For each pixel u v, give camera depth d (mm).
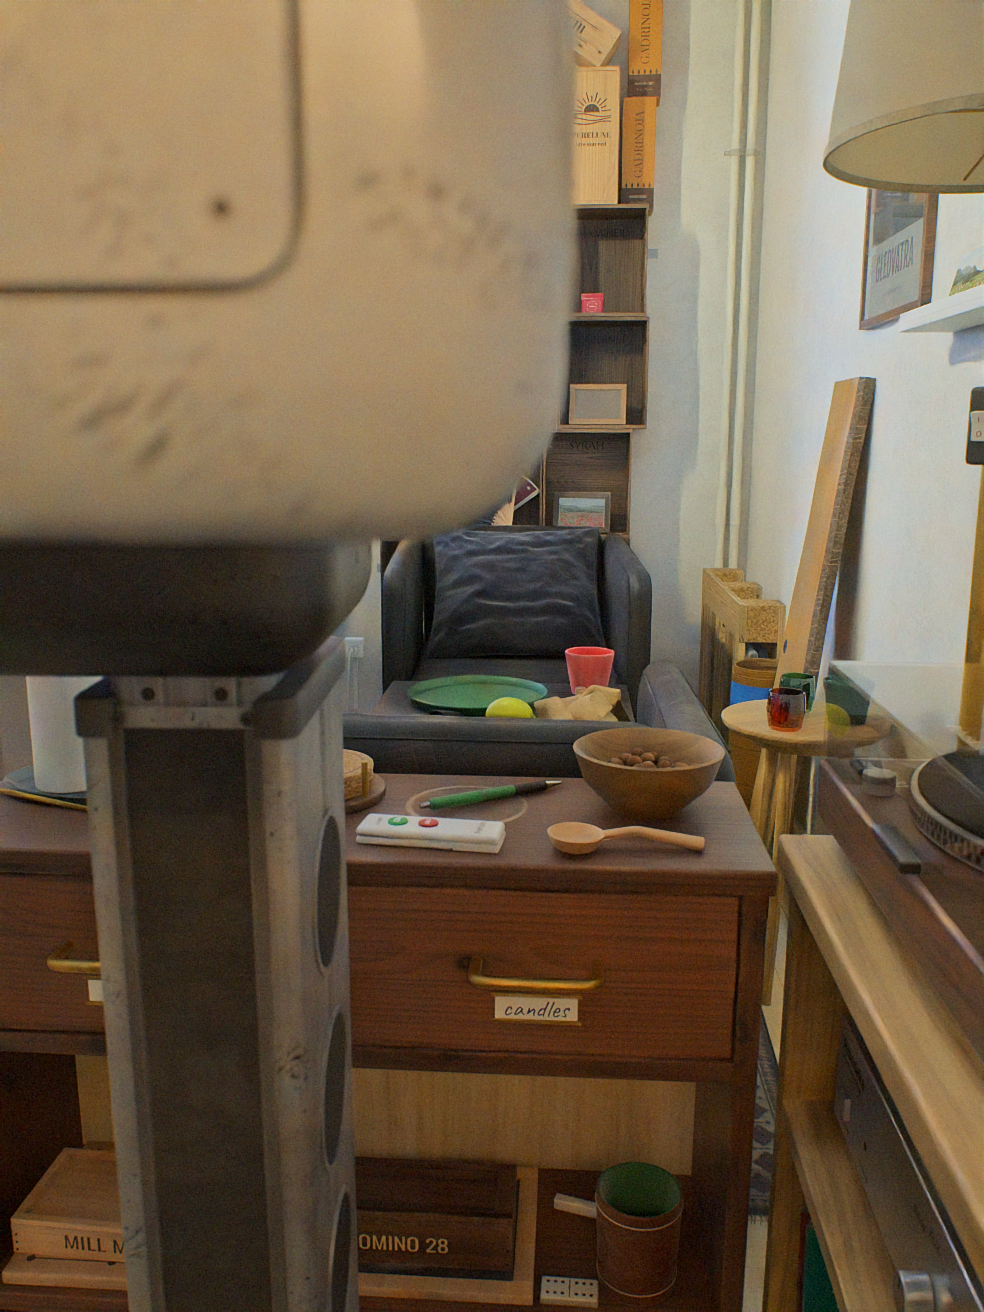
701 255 3462
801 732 1886
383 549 3553
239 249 104
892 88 853
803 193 2822
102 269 105
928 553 1808
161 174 103
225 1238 438
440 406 110
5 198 104
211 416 110
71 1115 1070
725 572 3469
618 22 3342
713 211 3433
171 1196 435
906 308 1885
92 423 111
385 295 107
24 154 103
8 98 102
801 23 2865
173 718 395
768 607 2784
